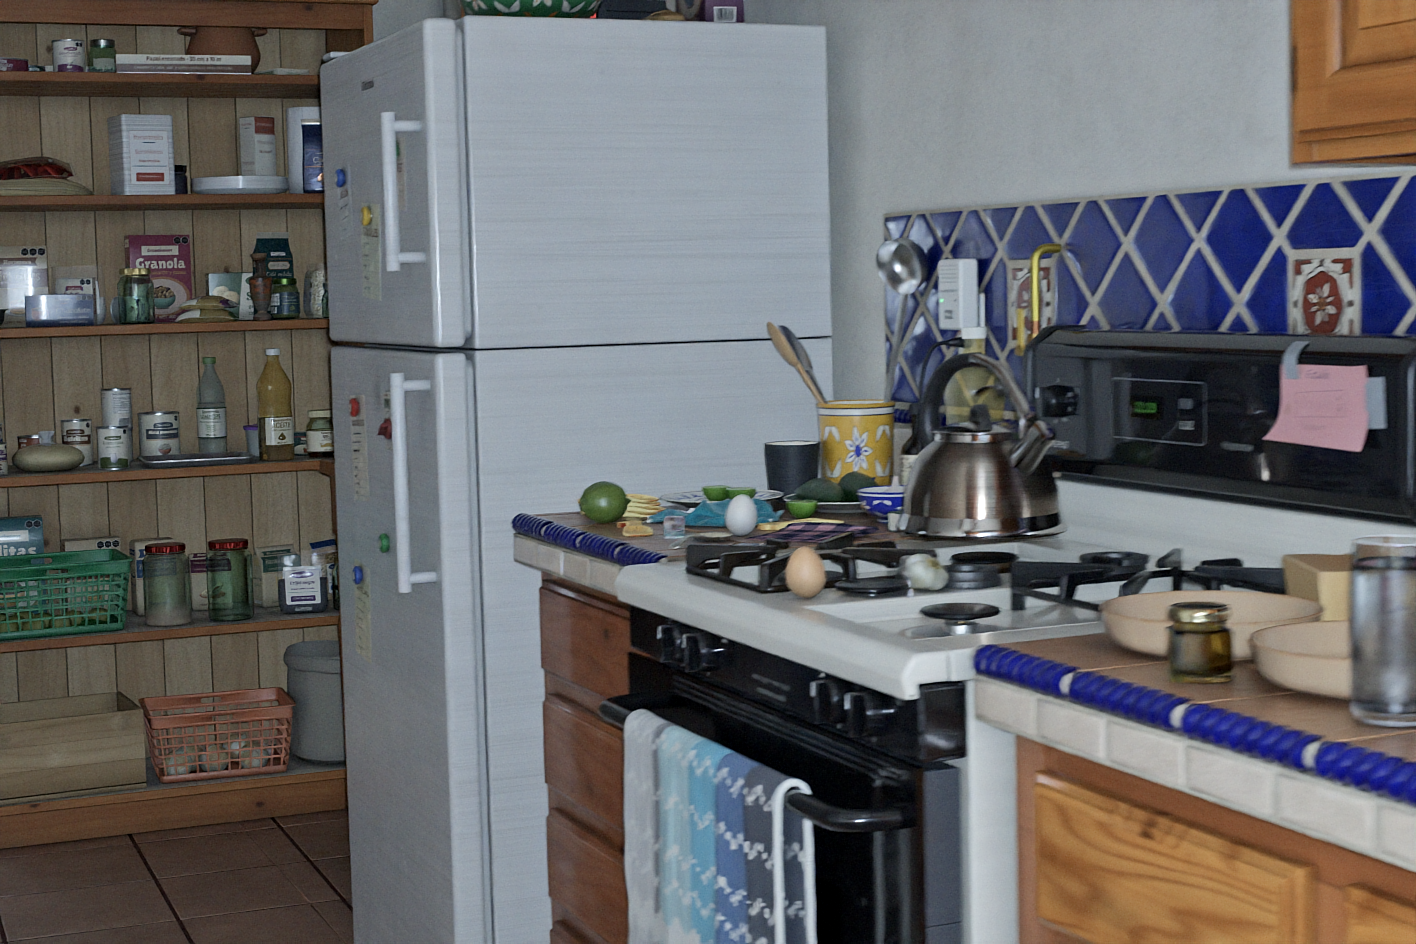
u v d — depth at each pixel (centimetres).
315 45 555.4
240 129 545.6
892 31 345.7
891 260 341.0
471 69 332.4
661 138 345.4
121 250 539.9
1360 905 157.8
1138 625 192.2
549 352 340.5
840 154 364.8
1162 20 279.0
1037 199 309.0
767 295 354.6
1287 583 212.5
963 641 208.4
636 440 347.3
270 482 558.5
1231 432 251.8
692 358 350.1
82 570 506.2
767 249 354.0
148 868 482.5
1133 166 286.8
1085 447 280.3
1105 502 280.6
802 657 222.0
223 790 520.3
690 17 363.7
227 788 520.7
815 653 218.6
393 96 347.4
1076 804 191.9
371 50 358.3
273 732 526.6
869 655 208.6
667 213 346.7
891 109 347.4
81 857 492.3
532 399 339.9
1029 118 309.7
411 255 334.5
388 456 362.6
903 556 246.4
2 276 510.5
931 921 205.9
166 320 536.7
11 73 490.2
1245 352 249.3
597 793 307.5
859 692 210.2
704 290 350.1
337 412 394.1
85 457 526.4
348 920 438.3
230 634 557.1
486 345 336.4
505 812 342.8
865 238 358.1
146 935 431.0
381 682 375.4
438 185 331.6
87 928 436.6
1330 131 200.8
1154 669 188.3
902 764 205.9
